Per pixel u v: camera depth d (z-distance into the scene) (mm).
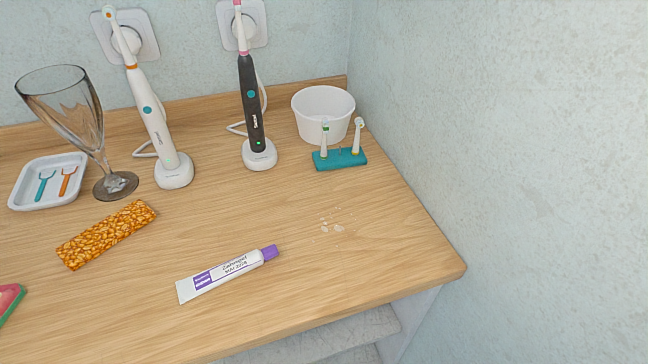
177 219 487
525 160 321
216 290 412
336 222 488
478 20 338
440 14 389
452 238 465
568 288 307
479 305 440
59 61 519
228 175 553
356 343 639
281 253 450
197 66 591
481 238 407
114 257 441
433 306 562
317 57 654
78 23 493
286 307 398
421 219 495
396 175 560
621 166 243
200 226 479
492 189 371
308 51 639
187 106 624
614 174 248
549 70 278
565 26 258
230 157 584
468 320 472
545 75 283
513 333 390
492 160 362
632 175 237
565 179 286
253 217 492
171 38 547
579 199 278
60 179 533
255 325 383
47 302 397
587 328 297
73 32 499
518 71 307
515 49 305
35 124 560
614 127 241
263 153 562
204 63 592
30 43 491
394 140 564
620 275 260
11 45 486
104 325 380
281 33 599
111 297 403
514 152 331
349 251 454
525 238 342
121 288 411
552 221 307
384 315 677
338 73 694
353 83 677
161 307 396
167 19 527
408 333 640
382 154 597
